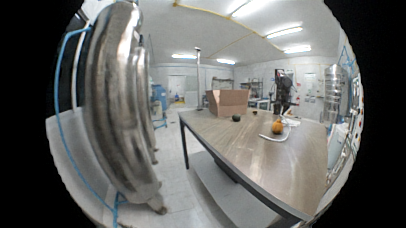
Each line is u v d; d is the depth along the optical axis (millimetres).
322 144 203
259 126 567
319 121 2005
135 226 188
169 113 4550
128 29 279
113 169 277
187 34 2395
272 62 4175
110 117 287
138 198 344
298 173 152
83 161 261
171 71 5418
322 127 342
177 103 8374
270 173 200
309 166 150
